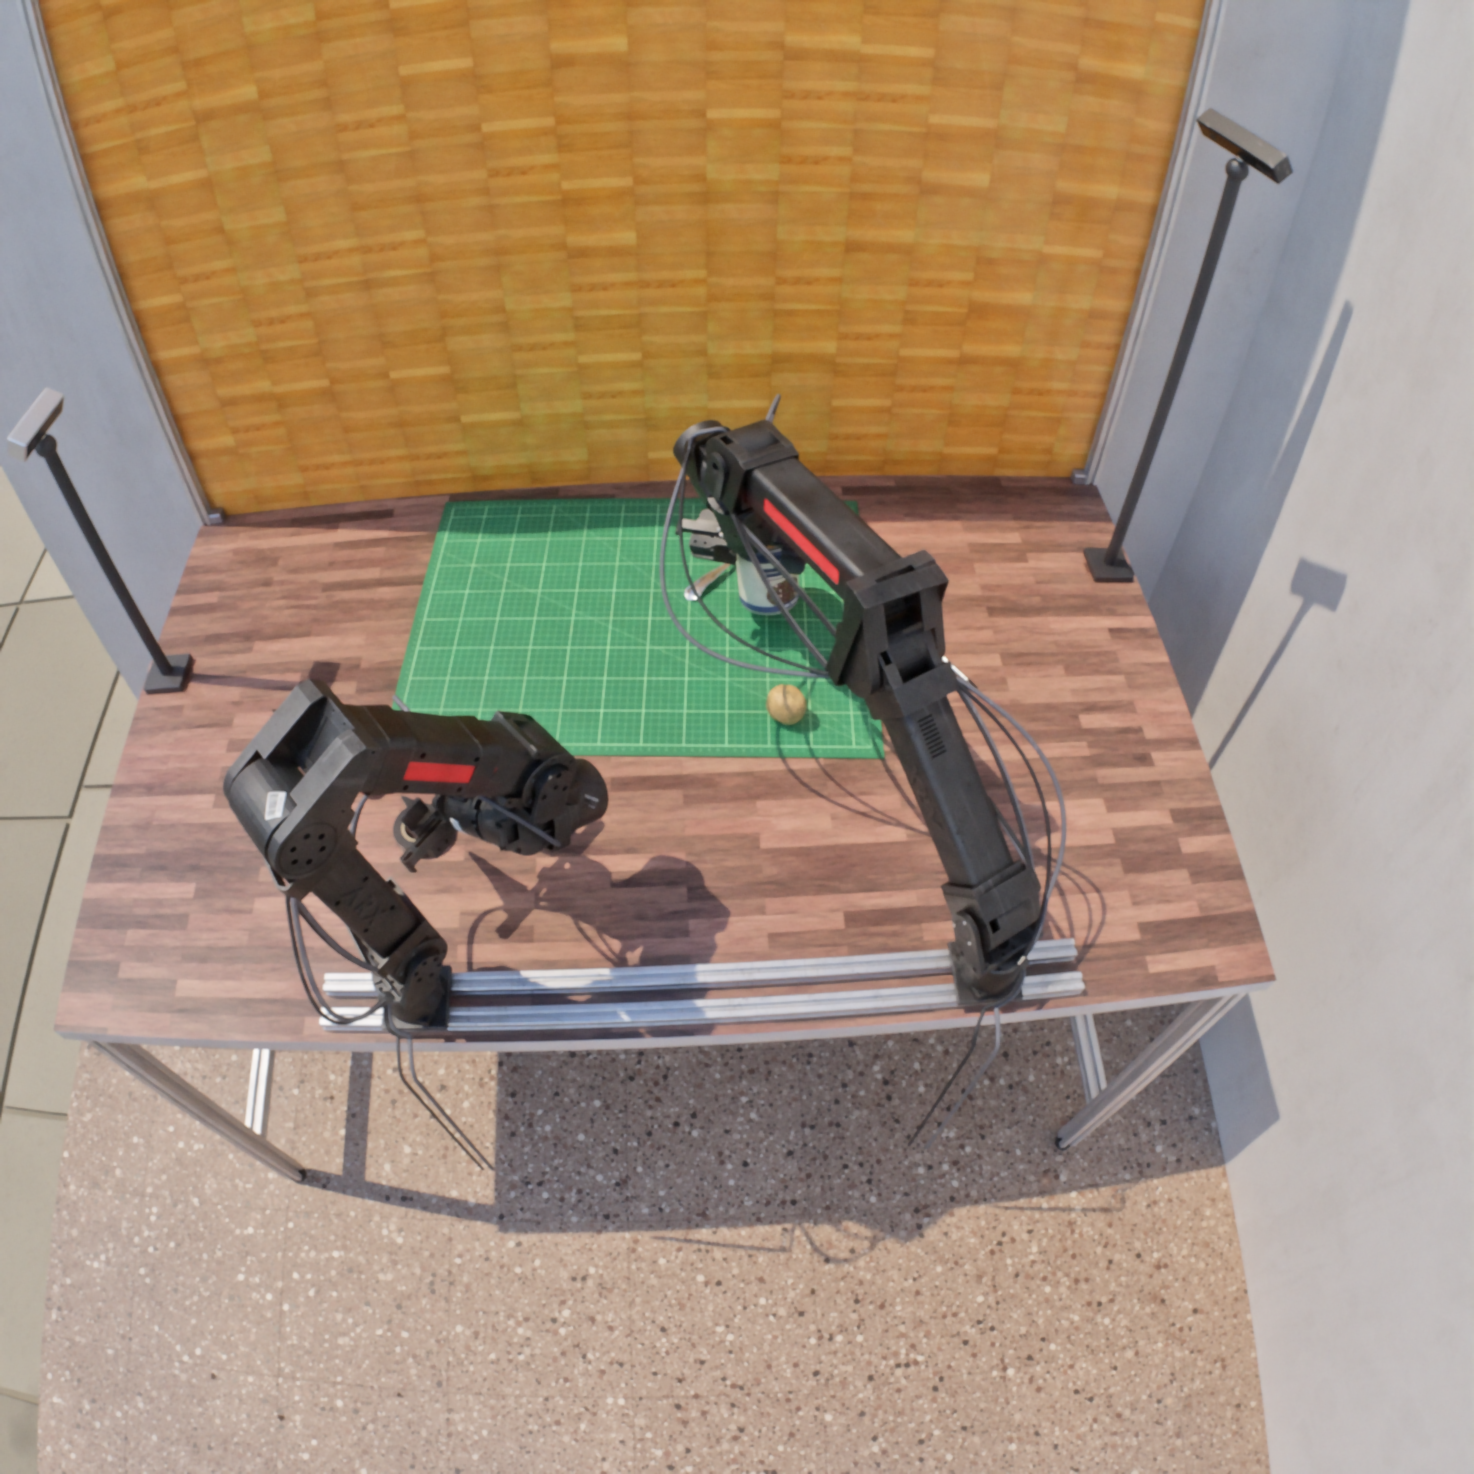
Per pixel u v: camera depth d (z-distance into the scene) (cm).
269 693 128.1
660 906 111.8
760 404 140.8
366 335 125.9
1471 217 89.5
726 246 120.0
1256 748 159.5
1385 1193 116.8
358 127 101.6
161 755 122.4
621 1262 158.7
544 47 96.5
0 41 91.6
